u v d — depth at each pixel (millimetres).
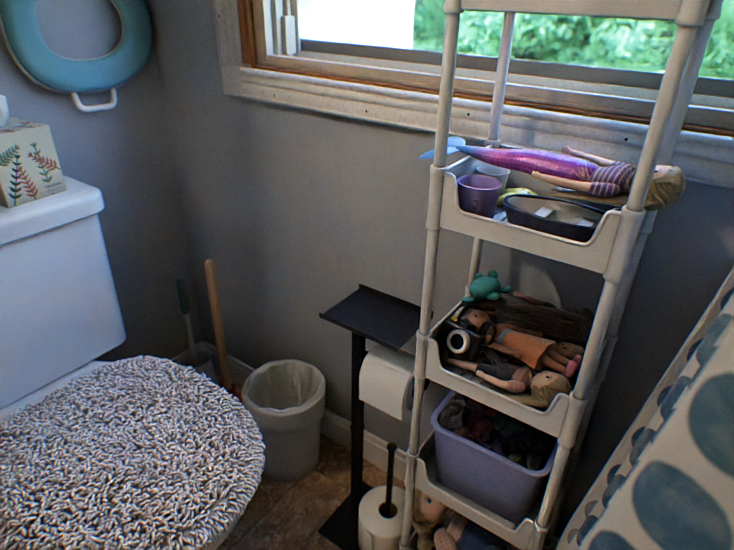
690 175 693
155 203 1390
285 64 1056
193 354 1541
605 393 910
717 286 739
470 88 850
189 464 825
